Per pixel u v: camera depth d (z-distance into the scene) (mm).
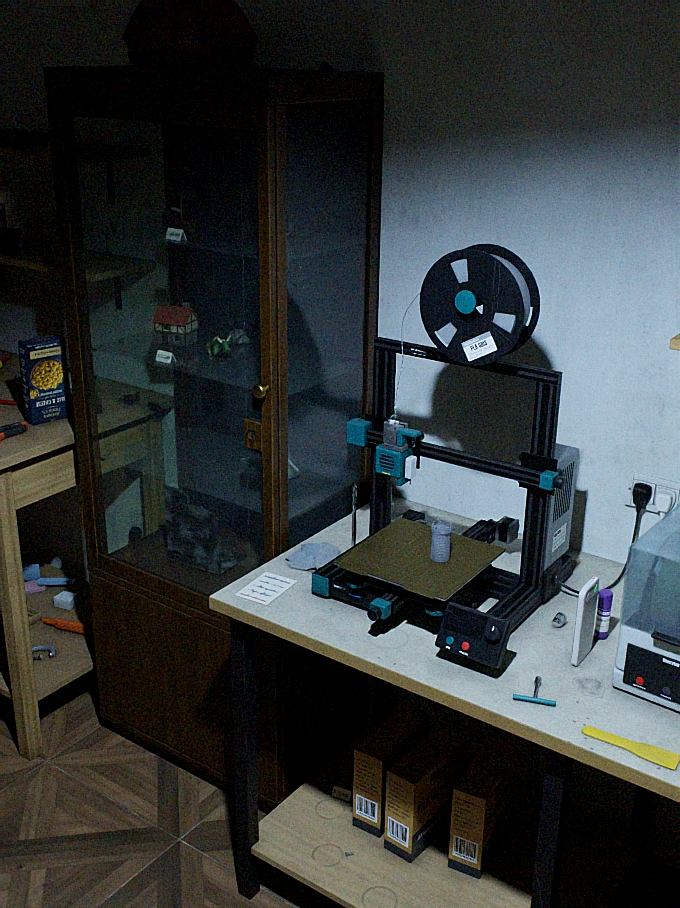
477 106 2052
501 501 2296
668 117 1845
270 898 2299
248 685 2095
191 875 2359
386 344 1985
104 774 2677
